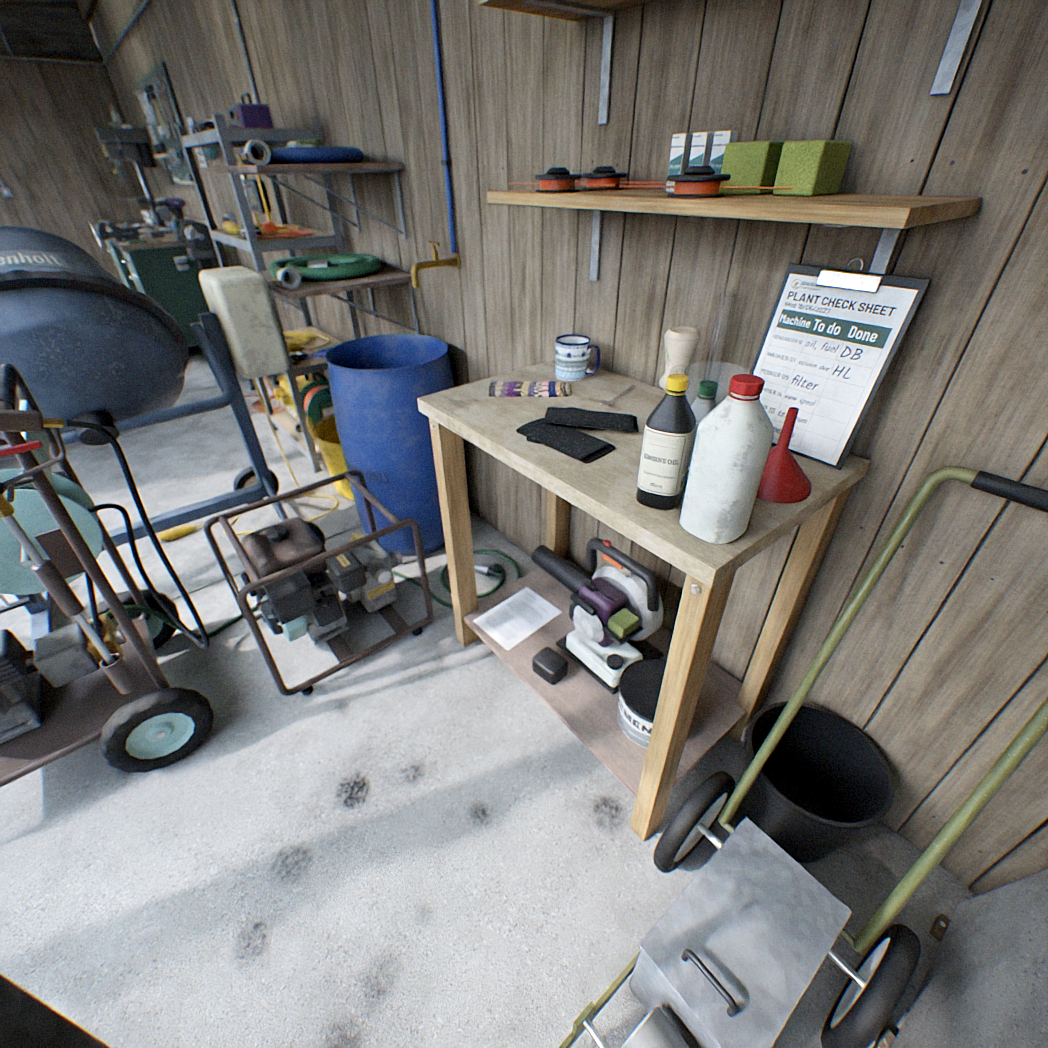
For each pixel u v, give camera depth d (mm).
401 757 1421
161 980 1037
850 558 1066
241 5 2334
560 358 1322
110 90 5437
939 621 975
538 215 1392
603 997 864
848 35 771
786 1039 953
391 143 1811
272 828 1273
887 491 963
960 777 1055
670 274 1148
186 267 3893
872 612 1072
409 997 1010
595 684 1442
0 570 1150
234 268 1826
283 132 2036
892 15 727
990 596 895
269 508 2476
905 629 1032
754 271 1004
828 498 898
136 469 2822
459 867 1196
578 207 960
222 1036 969
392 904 1138
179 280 4187
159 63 3732
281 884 1173
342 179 2196
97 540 1243
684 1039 806
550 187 1030
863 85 778
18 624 1865
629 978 1028
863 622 1096
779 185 817
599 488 896
